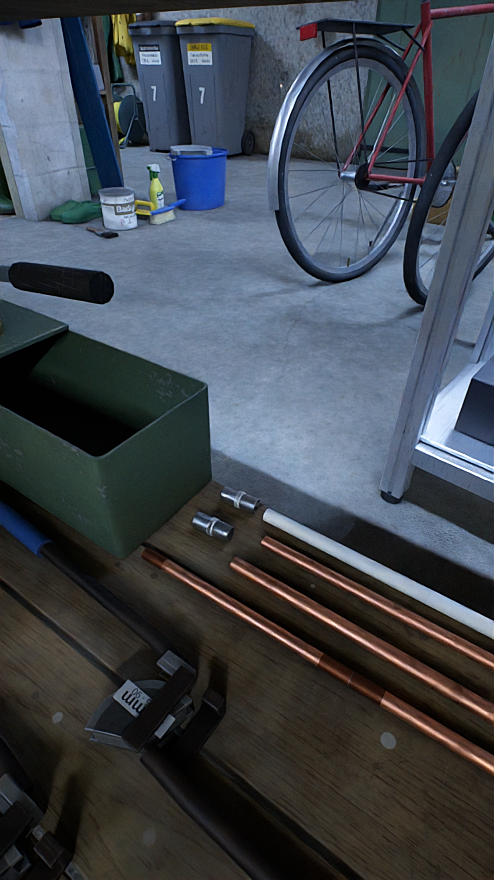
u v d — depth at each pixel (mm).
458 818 352
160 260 1937
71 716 404
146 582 510
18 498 608
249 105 4260
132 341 1358
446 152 1130
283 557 531
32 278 399
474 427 758
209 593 487
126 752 383
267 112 4197
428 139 1728
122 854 333
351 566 530
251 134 4284
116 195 2190
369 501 862
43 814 347
